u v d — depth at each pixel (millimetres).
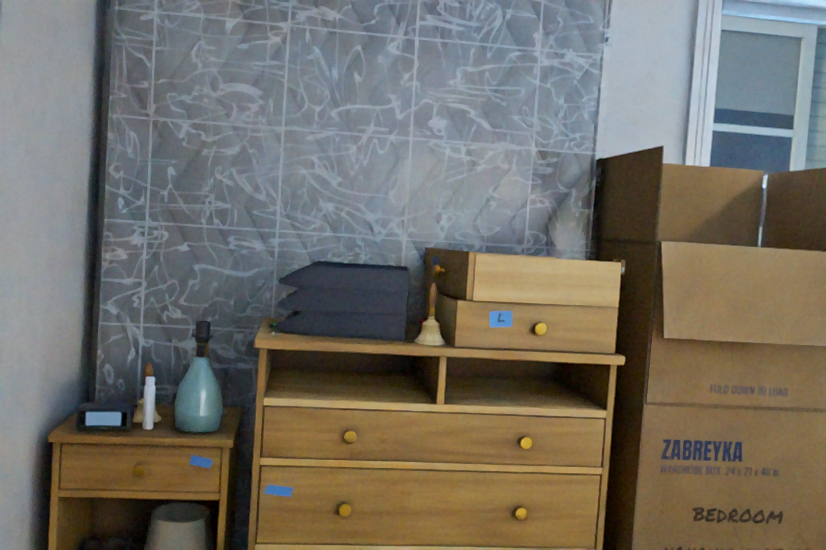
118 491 2104
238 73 2473
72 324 2388
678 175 2749
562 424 2169
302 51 2494
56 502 2085
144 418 2170
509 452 2154
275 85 2490
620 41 2876
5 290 1832
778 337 2192
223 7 2456
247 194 2504
